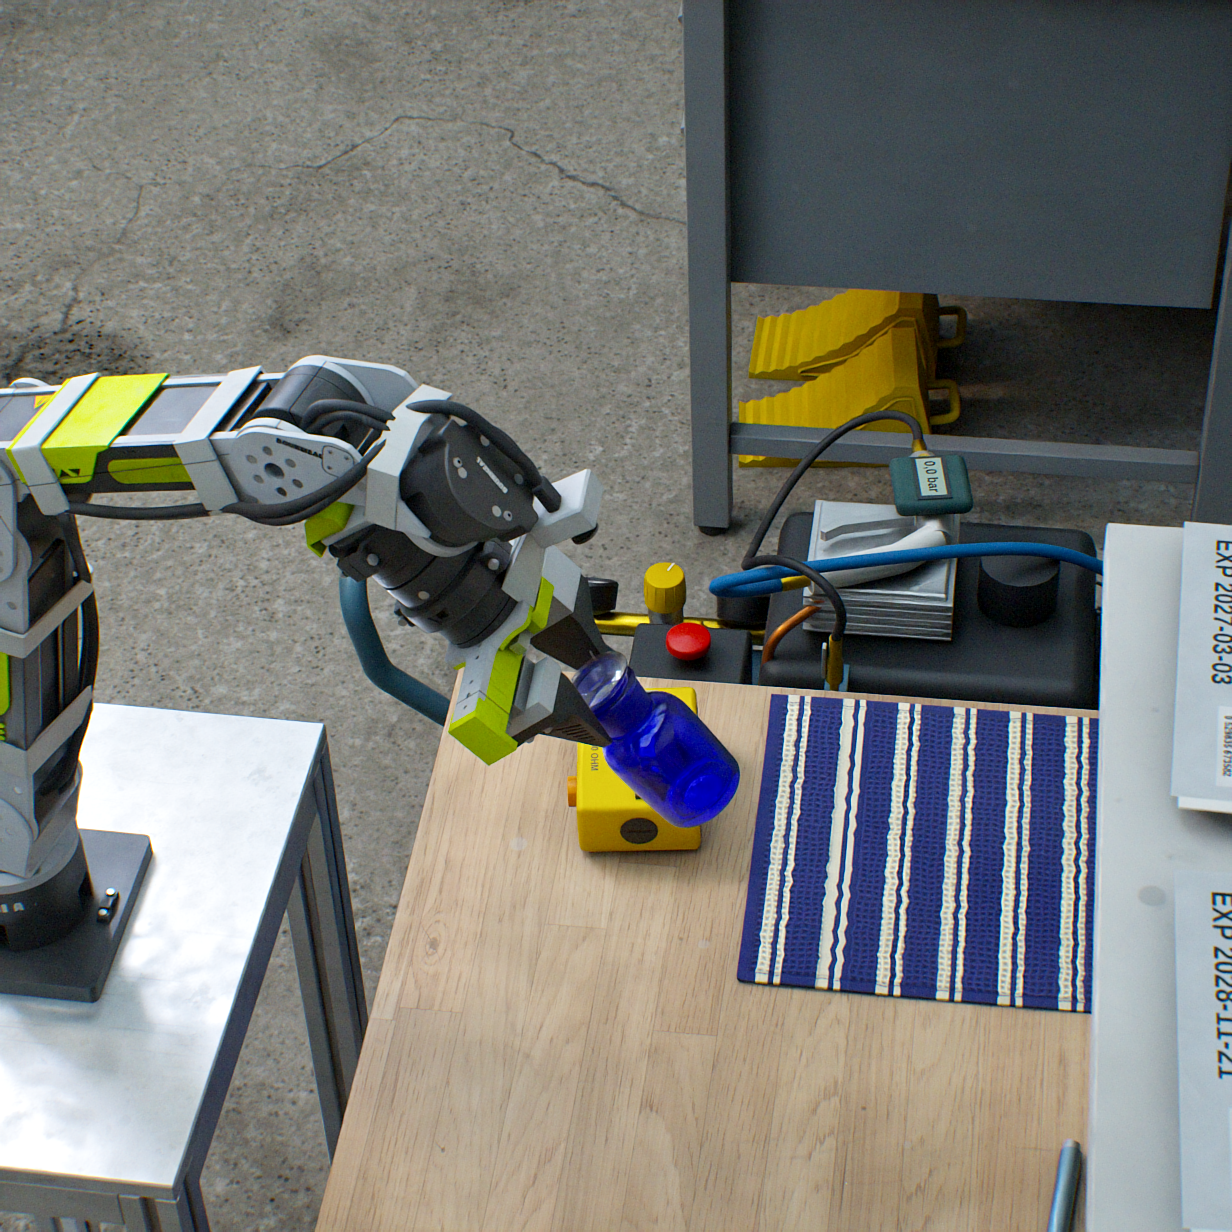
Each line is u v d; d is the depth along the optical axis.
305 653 3.442
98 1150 1.865
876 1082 1.859
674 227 4.048
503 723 1.577
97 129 4.283
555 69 4.357
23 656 1.760
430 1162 1.826
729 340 3.377
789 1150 1.823
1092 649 2.564
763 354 3.810
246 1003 1.991
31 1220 2.861
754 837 2.015
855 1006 1.905
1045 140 3.160
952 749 2.071
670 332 3.873
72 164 4.218
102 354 3.883
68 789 1.920
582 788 1.991
